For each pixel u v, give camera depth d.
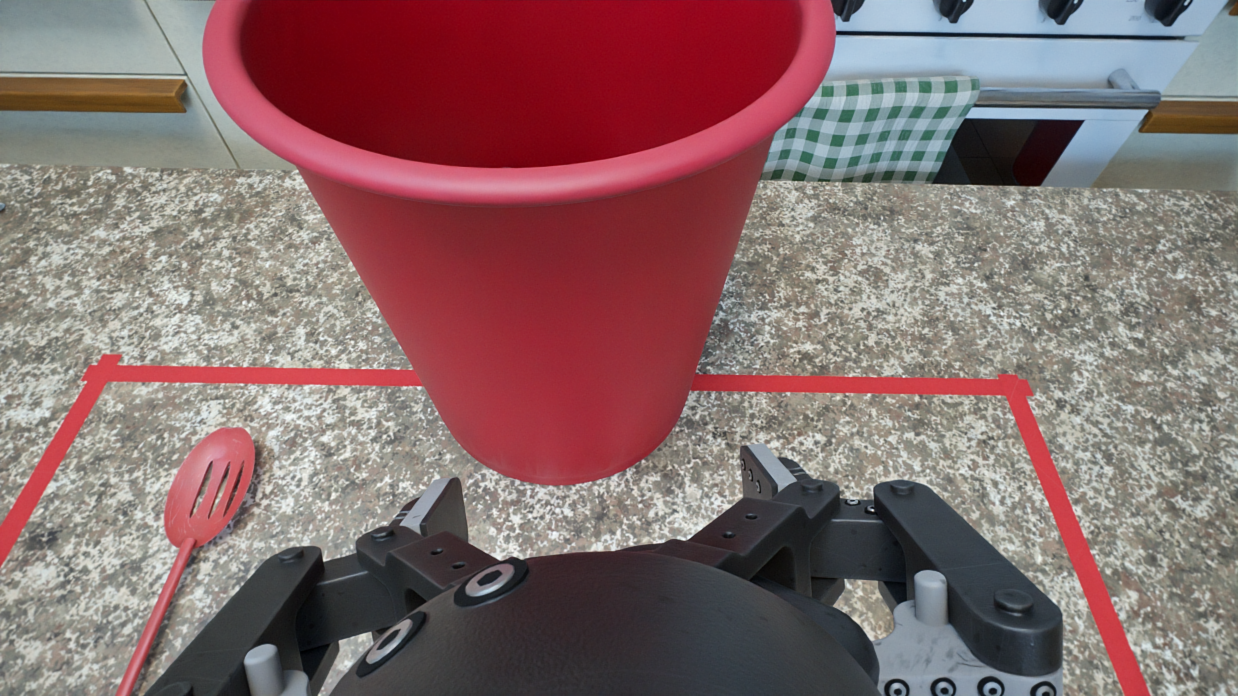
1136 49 0.736
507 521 0.499
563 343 0.338
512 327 0.324
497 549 0.486
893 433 0.549
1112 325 0.621
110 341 0.594
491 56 0.466
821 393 0.571
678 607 0.061
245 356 0.587
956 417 0.559
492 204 0.232
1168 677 0.441
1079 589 0.474
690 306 0.367
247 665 0.103
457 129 0.491
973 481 0.524
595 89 0.490
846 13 0.678
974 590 0.101
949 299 0.638
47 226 0.681
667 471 0.525
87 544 0.484
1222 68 0.788
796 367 0.588
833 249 0.676
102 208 0.698
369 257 0.315
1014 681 0.092
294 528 0.494
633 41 0.453
